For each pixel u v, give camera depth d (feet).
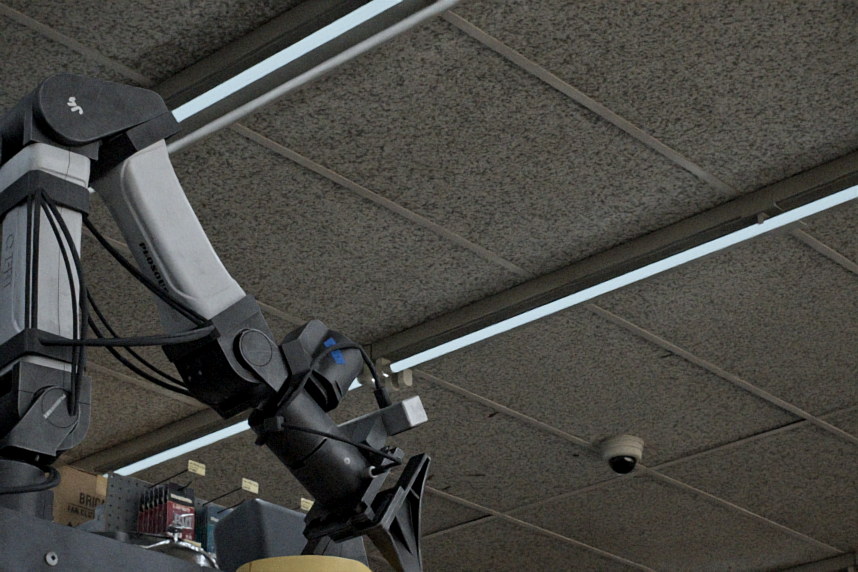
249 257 14.857
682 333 16.240
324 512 5.362
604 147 13.376
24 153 4.980
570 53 12.280
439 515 20.483
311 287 15.354
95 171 5.187
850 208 14.240
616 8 11.822
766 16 11.923
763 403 17.719
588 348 16.490
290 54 11.688
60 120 4.985
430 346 15.985
